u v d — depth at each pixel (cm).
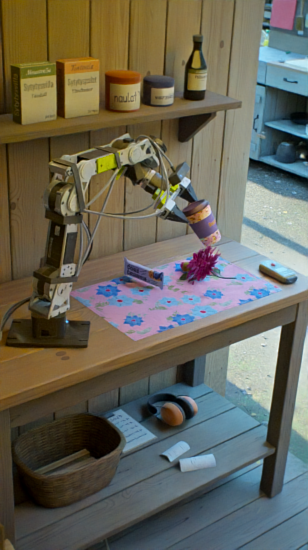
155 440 269.7
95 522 233.1
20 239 232.6
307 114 615.9
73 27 216.3
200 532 261.8
